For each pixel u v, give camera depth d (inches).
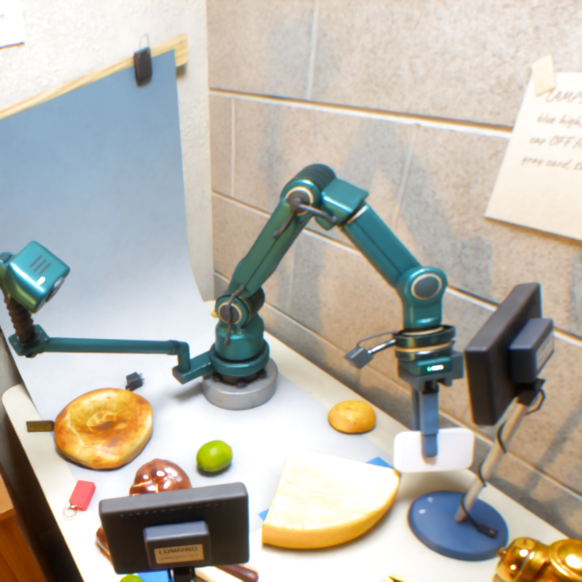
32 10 32.77
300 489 29.89
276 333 44.60
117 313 47.40
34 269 25.88
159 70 36.52
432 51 23.34
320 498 29.12
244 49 34.14
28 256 26.10
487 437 29.27
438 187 25.72
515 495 29.00
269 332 45.56
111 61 36.05
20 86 35.18
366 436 34.26
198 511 17.71
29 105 35.27
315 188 26.09
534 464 27.24
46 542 69.01
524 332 20.03
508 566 22.00
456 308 27.58
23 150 36.85
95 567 32.91
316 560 29.22
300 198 26.66
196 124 40.81
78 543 34.59
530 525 27.34
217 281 50.45
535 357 19.55
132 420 40.09
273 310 43.57
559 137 20.23
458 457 27.62
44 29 33.61
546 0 18.95
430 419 26.69
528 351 19.38
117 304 47.13
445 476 30.66
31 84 35.32
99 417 41.83
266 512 32.22
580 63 18.80
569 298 22.34
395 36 24.60
